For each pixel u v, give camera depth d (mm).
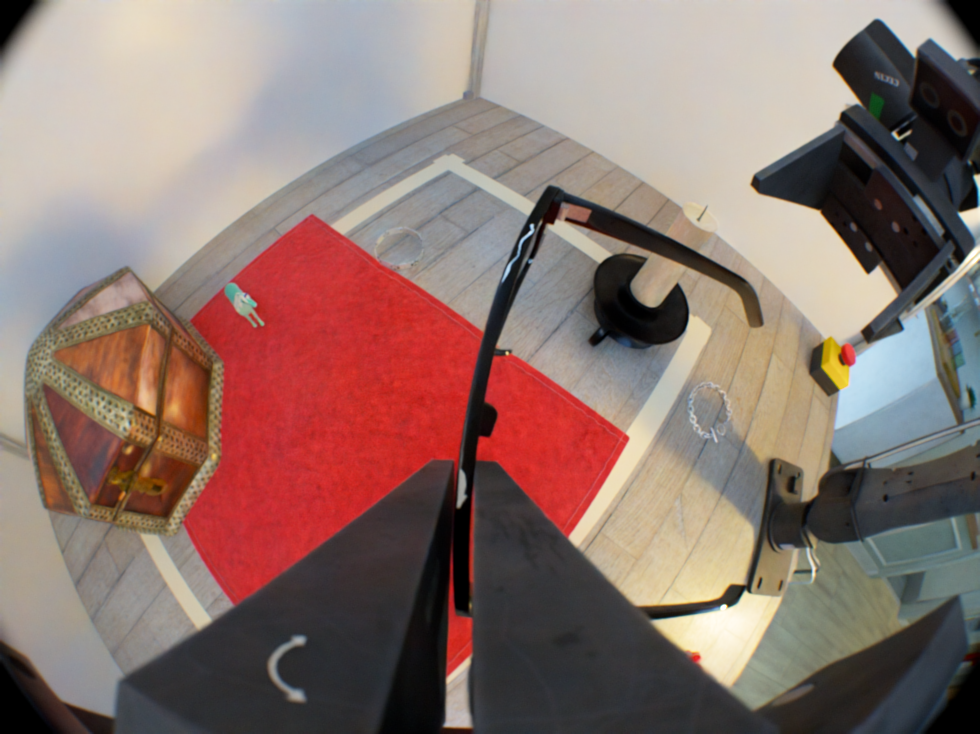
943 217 52
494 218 500
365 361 381
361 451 339
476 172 546
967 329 595
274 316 393
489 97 673
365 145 565
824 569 1055
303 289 414
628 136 547
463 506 85
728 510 345
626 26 380
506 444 358
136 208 291
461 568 80
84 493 145
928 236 62
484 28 523
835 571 1042
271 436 332
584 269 474
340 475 326
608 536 328
